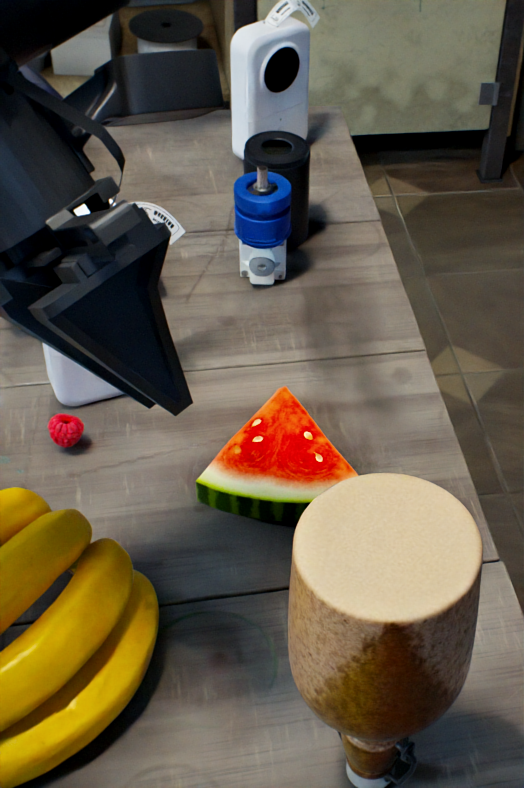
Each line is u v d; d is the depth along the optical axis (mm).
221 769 635
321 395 866
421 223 2401
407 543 509
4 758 596
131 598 673
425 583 493
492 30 2302
